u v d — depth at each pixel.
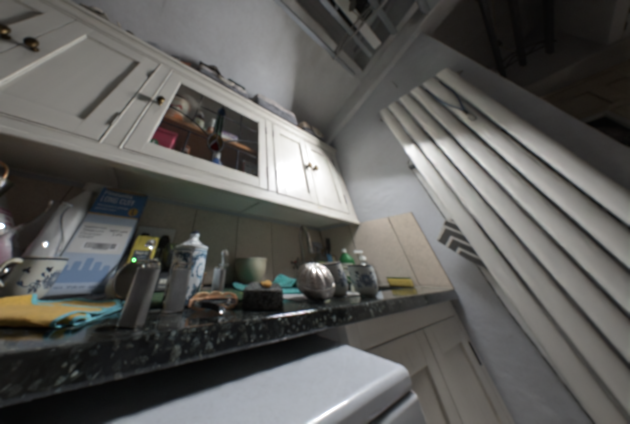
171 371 0.207
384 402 0.182
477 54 1.607
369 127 1.206
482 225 0.597
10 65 0.448
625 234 0.412
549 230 0.493
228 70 1.089
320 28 1.067
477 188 0.633
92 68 0.585
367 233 0.991
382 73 1.213
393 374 0.210
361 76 1.313
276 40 1.055
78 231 0.468
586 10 1.017
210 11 0.911
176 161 0.576
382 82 1.231
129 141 0.522
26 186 0.562
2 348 0.132
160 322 0.202
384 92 1.193
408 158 0.942
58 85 0.498
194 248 0.305
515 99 0.688
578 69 1.380
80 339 0.151
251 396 0.168
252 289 0.287
